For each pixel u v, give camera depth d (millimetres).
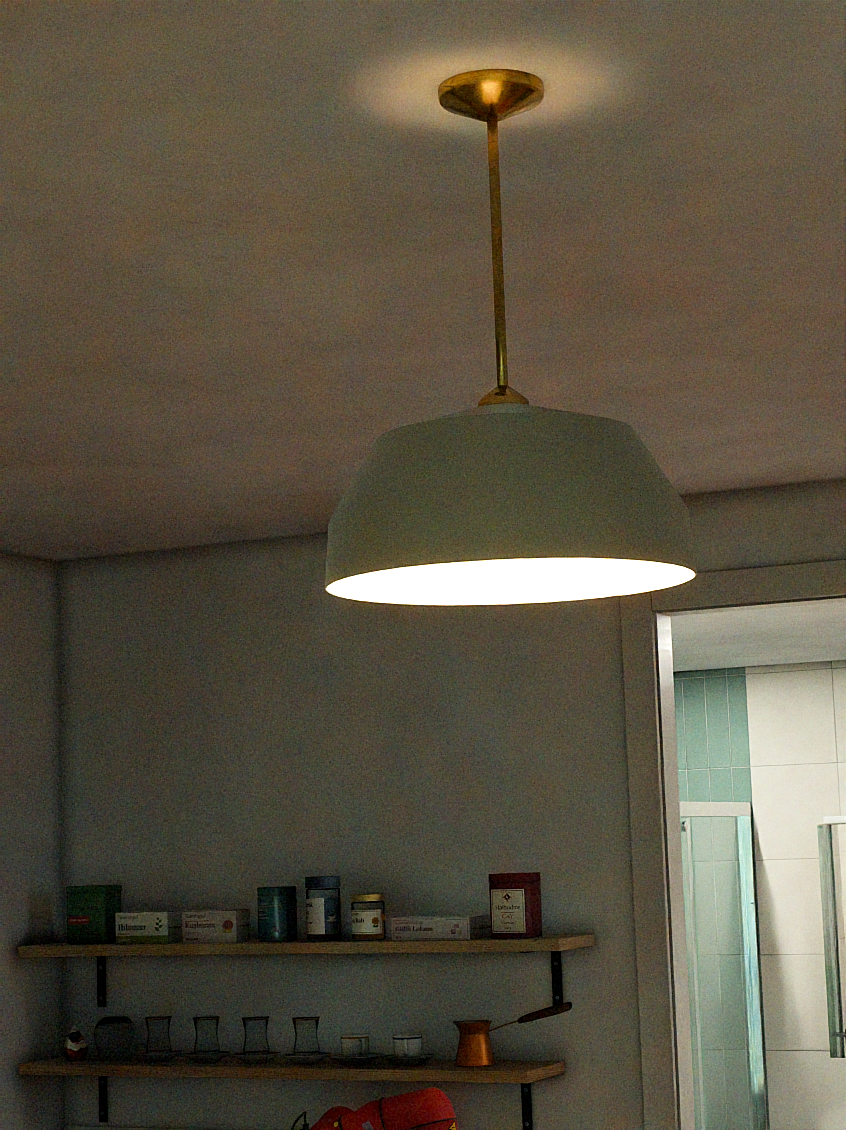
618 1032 4455
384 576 2099
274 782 4866
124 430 3619
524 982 4556
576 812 4544
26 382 3230
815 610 5362
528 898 4406
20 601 5035
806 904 6908
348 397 3416
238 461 3941
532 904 4414
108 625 5104
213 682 4962
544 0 1834
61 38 1881
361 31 1889
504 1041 4562
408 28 1886
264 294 2768
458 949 4408
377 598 2091
